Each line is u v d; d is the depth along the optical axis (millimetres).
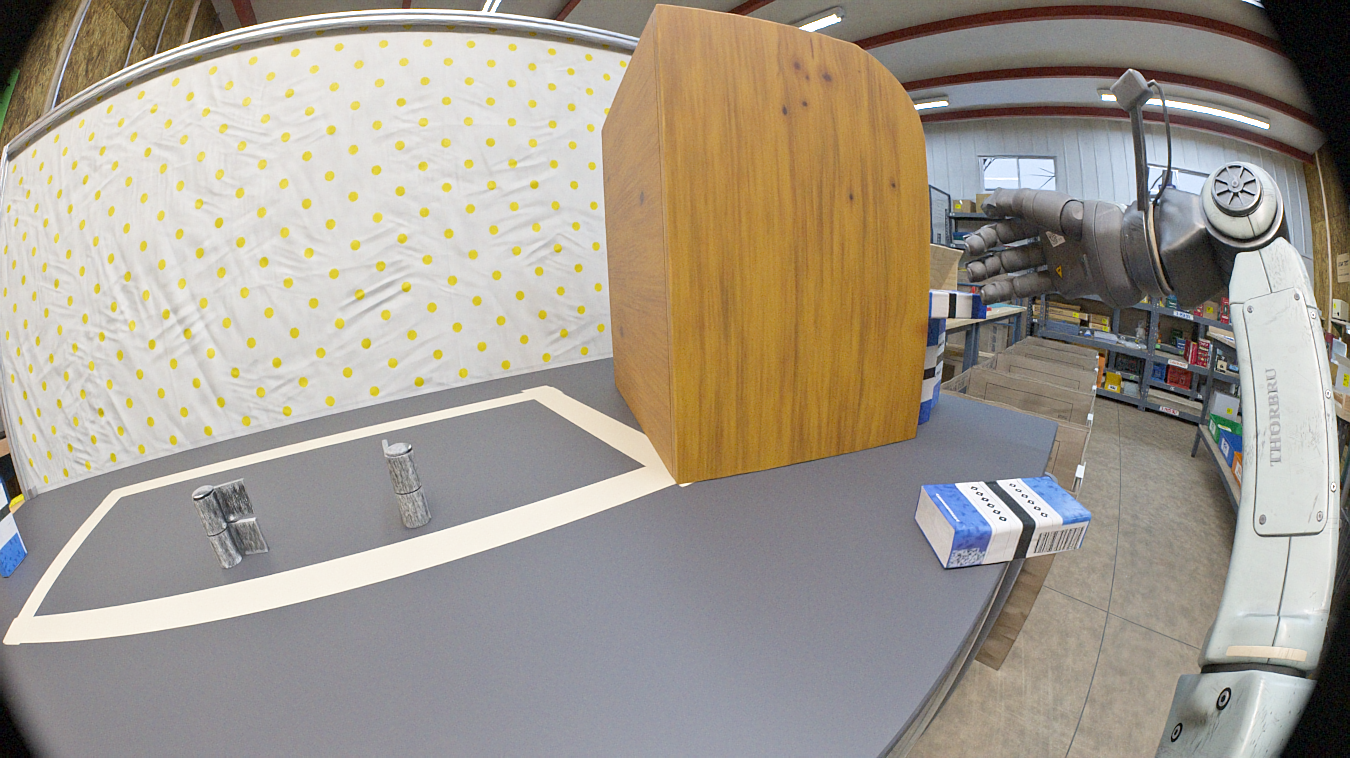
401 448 249
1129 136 2401
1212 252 91
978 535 183
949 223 5010
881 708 124
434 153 522
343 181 457
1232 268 76
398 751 107
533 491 311
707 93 243
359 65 413
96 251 220
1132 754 320
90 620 80
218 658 118
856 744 111
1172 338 2539
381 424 467
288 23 309
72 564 107
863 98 265
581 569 224
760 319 294
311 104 392
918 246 310
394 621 175
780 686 143
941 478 286
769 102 253
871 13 2403
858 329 315
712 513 274
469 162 556
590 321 734
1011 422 374
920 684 129
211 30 1044
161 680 85
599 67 626
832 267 296
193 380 375
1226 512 803
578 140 644
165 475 298
